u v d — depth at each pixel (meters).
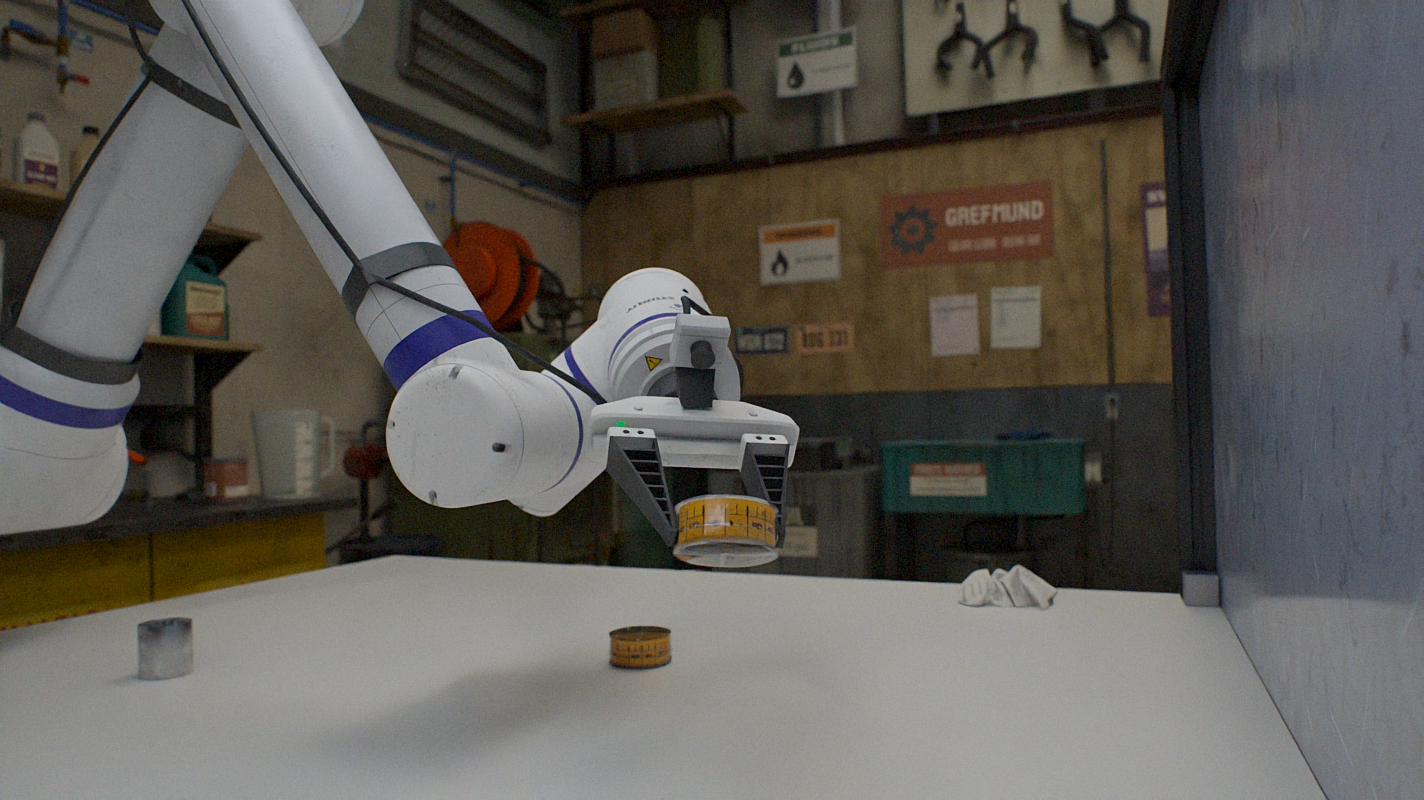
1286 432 0.621
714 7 4.656
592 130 5.006
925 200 4.437
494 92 4.453
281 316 3.242
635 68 4.728
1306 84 0.519
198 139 0.902
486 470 0.614
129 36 2.736
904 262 4.473
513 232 3.712
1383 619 0.403
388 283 0.660
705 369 0.643
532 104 4.759
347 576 1.420
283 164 0.660
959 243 4.372
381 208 0.685
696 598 1.185
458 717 0.714
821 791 0.556
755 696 0.754
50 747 0.655
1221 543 1.030
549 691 0.781
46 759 0.630
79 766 0.616
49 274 0.912
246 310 3.106
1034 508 3.621
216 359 2.844
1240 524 0.867
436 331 0.661
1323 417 0.510
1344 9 0.430
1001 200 4.299
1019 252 4.264
